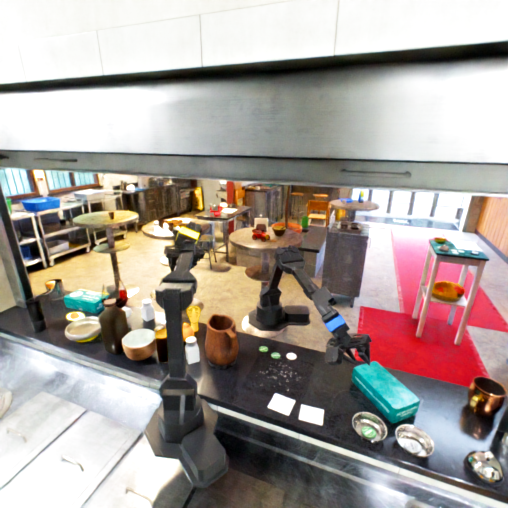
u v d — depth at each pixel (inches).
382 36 22.22
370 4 21.86
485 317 134.93
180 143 31.53
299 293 155.32
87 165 44.03
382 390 38.71
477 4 19.86
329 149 26.47
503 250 203.30
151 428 35.61
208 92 28.83
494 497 29.87
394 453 33.33
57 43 32.45
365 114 24.59
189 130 30.67
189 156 37.55
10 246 59.45
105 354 48.42
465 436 35.32
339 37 23.20
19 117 38.53
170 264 44.03
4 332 54.95
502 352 112.66
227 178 35.47
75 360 52.41
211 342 43.94
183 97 29.81
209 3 25.89
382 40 22.30
